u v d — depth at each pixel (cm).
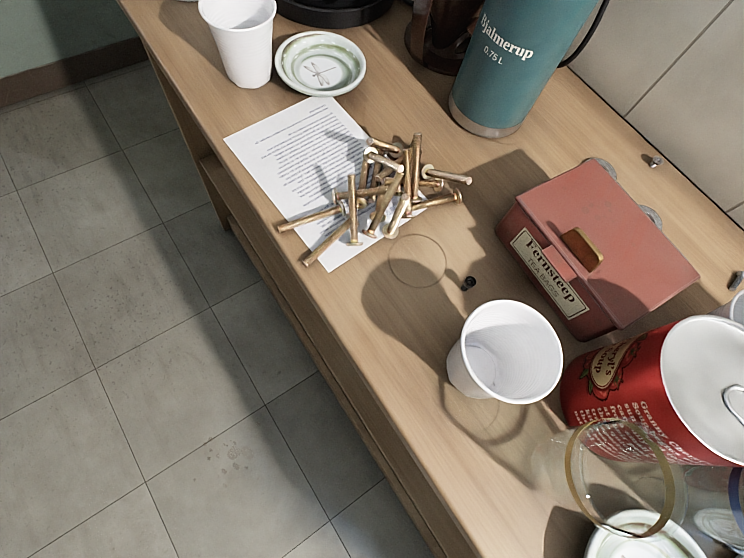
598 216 34.3
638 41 42.5
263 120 41.8
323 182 39.5
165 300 107.7
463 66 40.5
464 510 29.7
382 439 70.4
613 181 36.0
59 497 88.3
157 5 46.9
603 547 28.7
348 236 37.5
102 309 105.1
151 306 106.7
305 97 43.7
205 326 106.2
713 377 24.4
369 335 34.1
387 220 38.6
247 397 100.4
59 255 109.5
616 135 46.5
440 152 42.7
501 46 35.0
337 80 43.9
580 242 31.5
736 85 37.6
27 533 85.2
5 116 125.0
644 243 33.7
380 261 36.9
